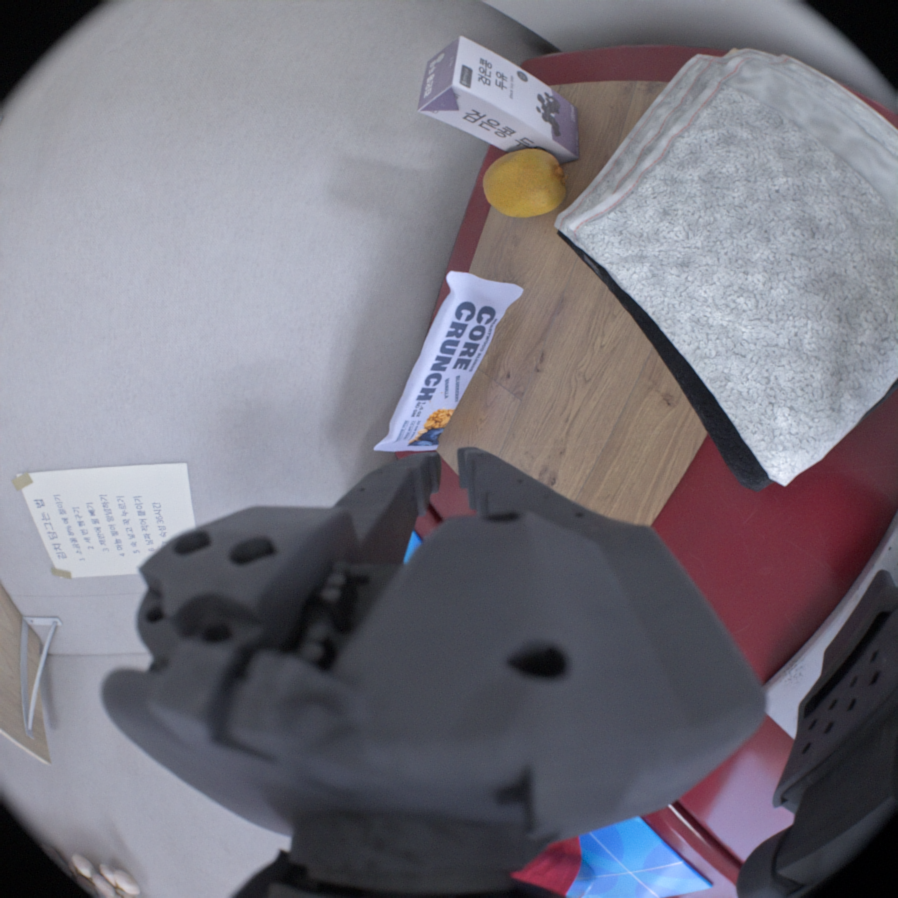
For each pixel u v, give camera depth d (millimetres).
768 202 80
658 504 181
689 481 168
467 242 296
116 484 341
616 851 164
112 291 240
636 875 138
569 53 171
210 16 99
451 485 333
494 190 202
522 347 254
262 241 309
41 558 293
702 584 160
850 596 86
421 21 209
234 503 463
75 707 302
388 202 352
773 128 63
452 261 315
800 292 81
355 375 462
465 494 318
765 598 130
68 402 258
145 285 261
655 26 132
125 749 311
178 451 378
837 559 100
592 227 139
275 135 245
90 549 349
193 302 303
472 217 288
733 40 89
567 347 223
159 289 273
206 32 115
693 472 166
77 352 243
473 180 380
